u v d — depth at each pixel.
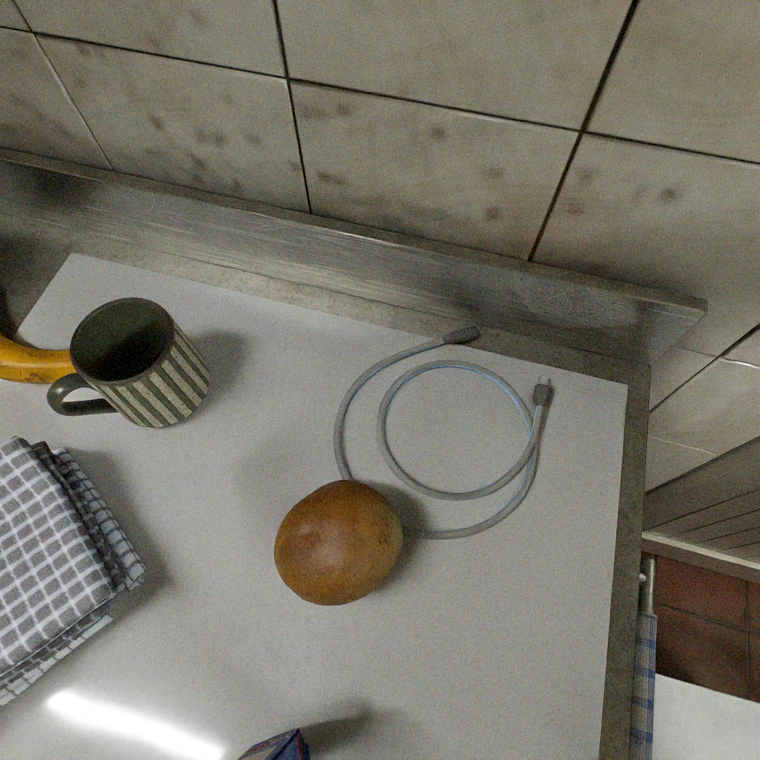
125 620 0.379
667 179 0.331
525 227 0.401
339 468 0.422
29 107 0.437
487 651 0.369
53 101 0.422
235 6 0.310
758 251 0.360
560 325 0.456
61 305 0.502
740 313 0.418
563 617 0.378
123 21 0.340
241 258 0.504
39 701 0.357
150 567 0.395
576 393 0.457
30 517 0.355
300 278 0.506
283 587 0.388
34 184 0.491
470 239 0.429
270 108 0.368
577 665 0.364
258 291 0.512
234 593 0.387
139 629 0.376
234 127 0.393
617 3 0.255
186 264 0.528
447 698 0.356
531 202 0.378
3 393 0.461
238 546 0.402
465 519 0.410
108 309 0.399
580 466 0.428
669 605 1.115
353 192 0.419
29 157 0.470
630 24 0.261
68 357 0.448
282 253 0.477
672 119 0.297
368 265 0.457
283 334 0.486
